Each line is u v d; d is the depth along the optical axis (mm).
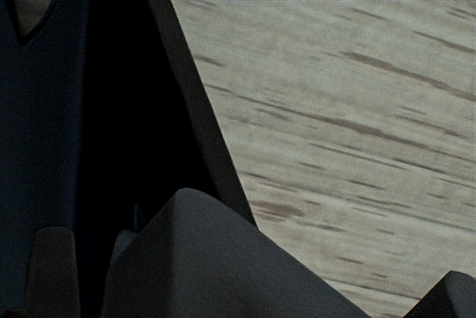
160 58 122
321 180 190
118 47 144
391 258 202
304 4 173
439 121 189
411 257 203
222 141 109
